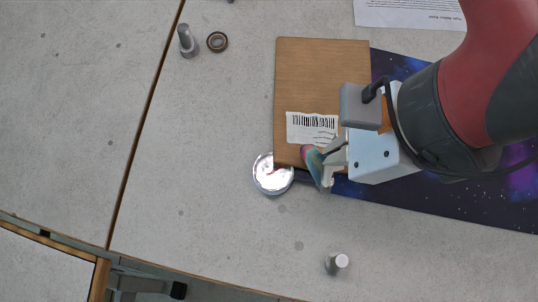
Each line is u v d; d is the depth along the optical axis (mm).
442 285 609
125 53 710
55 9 737
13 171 649
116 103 684
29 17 734
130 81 695
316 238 628
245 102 686
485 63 313
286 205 642
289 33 722
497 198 643
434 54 716
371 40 720
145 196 642
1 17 736
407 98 391
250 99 688
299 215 638
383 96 415
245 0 740
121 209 636
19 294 592
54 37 720
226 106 684
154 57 707
